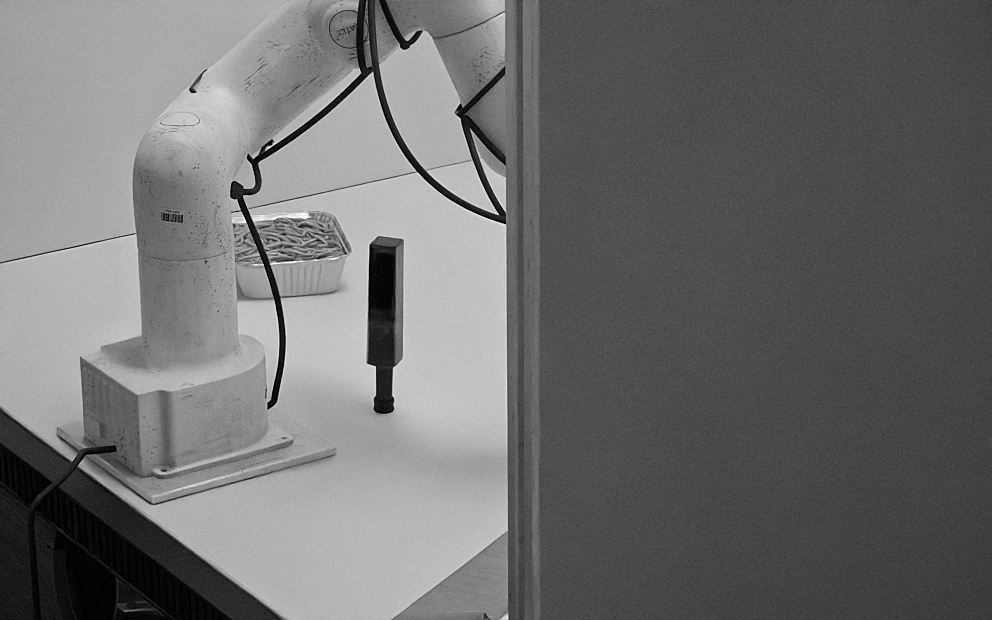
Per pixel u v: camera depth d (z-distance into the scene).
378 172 3.070
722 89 1.774
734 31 1.765
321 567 2.195
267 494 2.321
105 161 2.872
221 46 2.910
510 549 1.828
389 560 2.206
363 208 2.987
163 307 2.331
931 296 1.937
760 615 1.933
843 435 1.927
